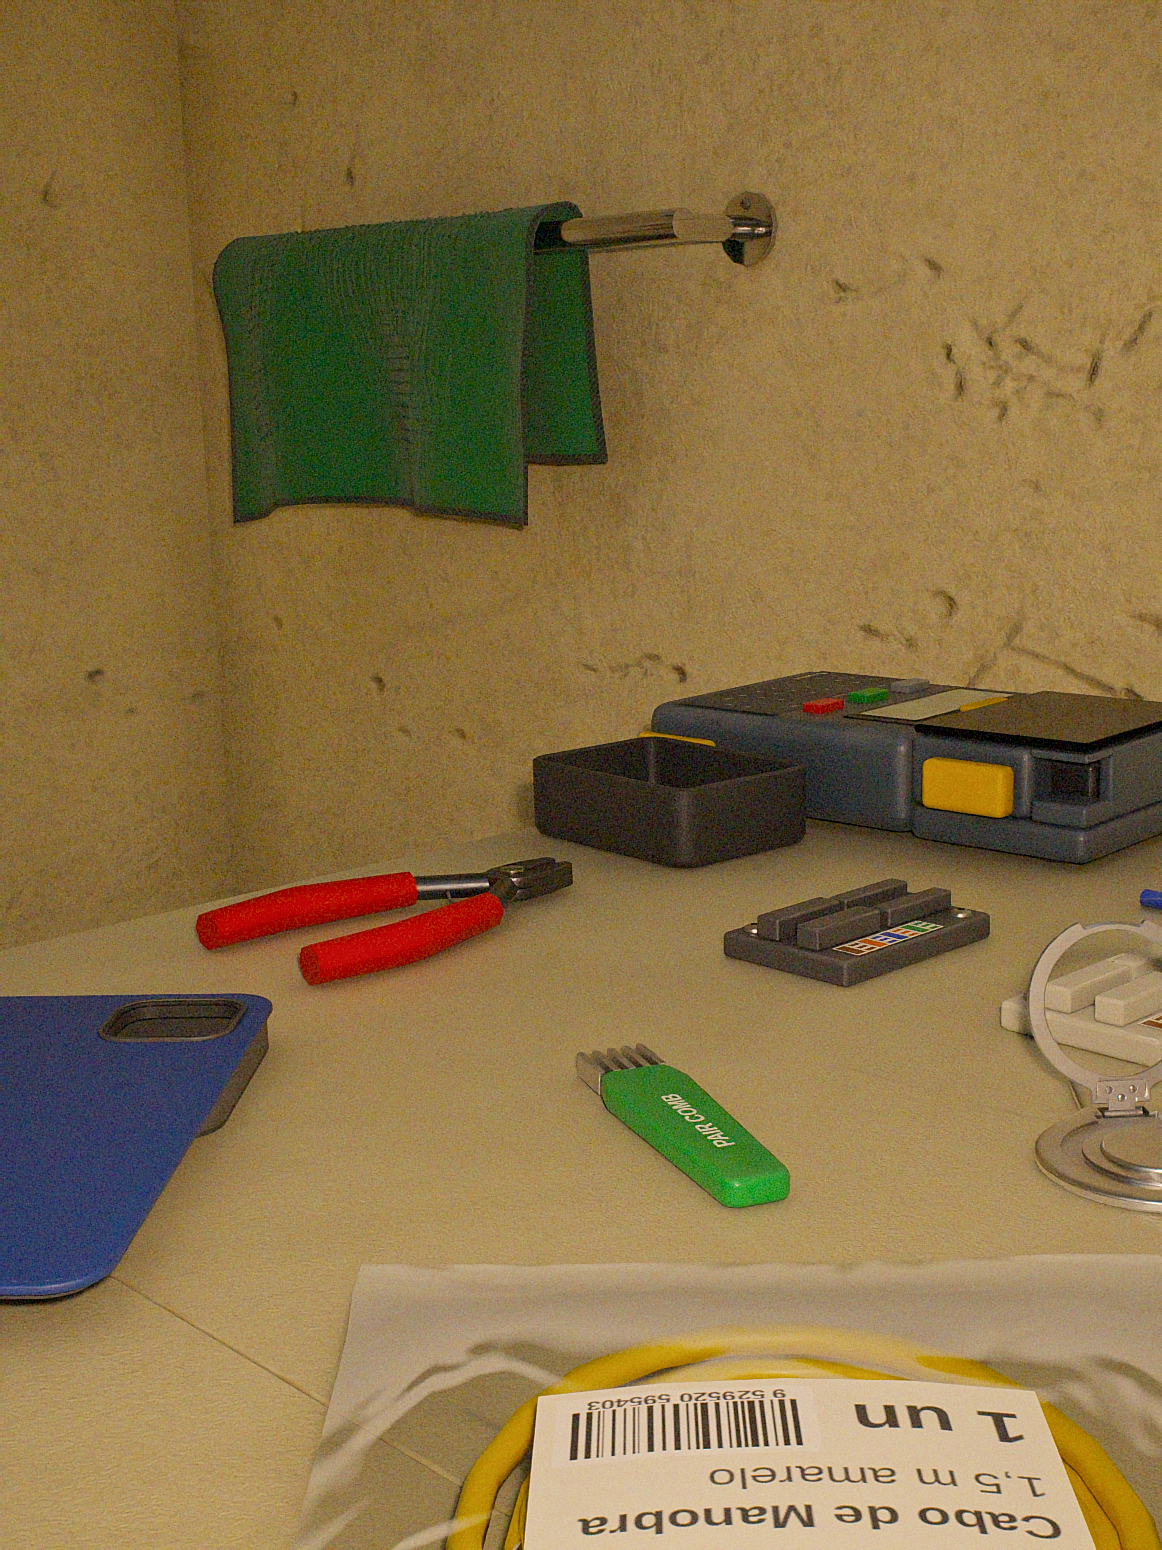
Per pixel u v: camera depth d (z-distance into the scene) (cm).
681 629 106.1
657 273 103.3
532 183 109.0
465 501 105.2
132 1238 38.9
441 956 61.1
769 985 57.3
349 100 119.4
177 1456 33.1
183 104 132.3
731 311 100.0
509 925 64.3
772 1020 54.2
